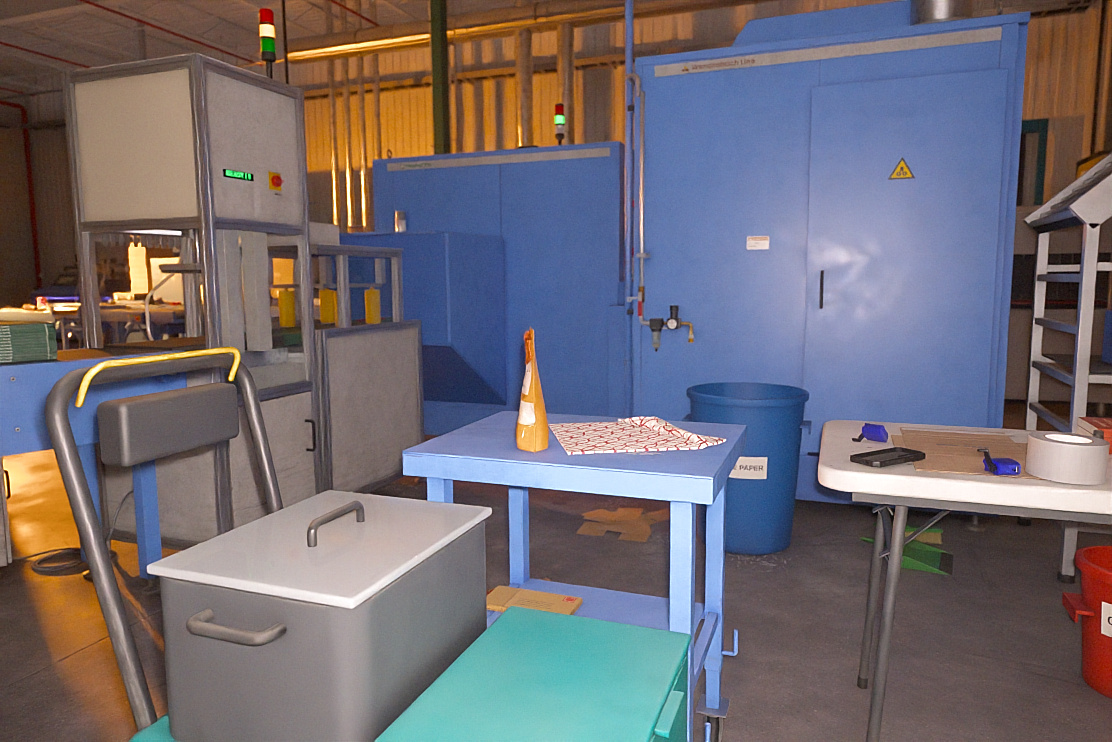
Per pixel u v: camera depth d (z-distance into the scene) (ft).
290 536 3.787
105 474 10.291
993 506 4.945
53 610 8.727
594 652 3.779
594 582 9.364
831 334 11.358
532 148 15.559
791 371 11.692
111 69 9.380
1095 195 8.706
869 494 5.210
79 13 40.219
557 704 3.322
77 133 9.768
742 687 6.947
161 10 40.419
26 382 7.856
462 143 41.803
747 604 8.700
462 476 4.841
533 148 15.551
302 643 3.146
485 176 16.002
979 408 10.763
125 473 10.153
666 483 4.362
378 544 3.660
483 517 4.136
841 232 11.152
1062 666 7.285
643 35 37.648
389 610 3.285
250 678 3.272
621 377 14.581
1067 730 6.267
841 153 11.036
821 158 11.139
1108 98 28.628
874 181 10.921
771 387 11.186
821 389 11.496
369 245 14.349
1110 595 6.596
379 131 37.878
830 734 6.228
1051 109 31.966
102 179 9.712
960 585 9.190
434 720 3.211
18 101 52.720
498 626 4.071
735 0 30.944
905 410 11.110
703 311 12.073
